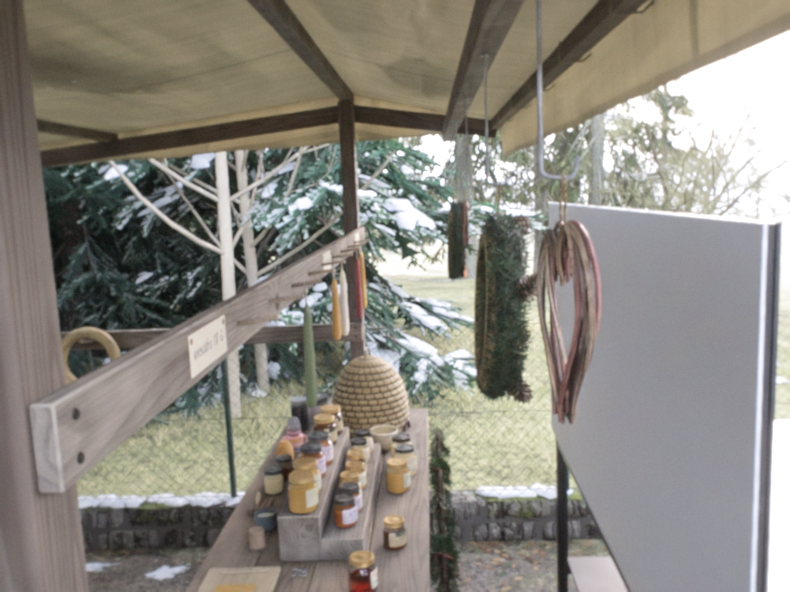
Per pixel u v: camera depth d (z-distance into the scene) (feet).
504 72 6.347
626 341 5.595
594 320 1.847
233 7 5.426
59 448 1.757
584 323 1.854
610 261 6.030
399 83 8.034
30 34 5.065
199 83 7.739
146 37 5.624
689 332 4.173
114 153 10.677
